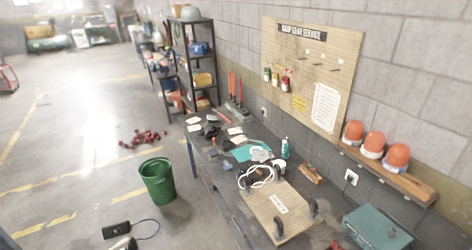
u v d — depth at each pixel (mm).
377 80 1144
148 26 7084
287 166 1815
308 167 1726
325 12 1309
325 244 1257
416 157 1076
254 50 2127
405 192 1038
